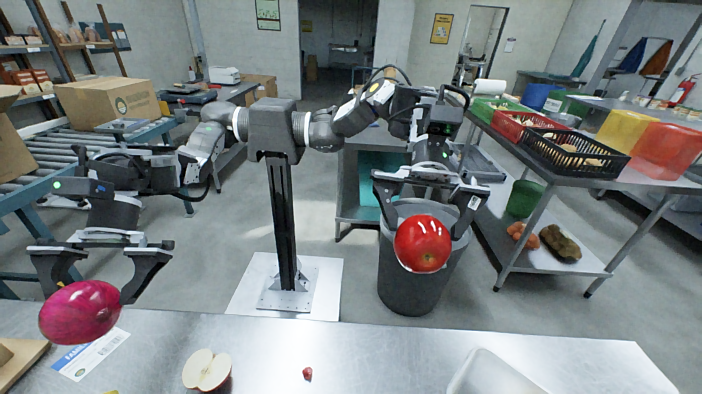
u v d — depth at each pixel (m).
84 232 0.370
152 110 1.889
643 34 7.134
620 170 1.302
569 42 6.696
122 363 0.528
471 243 2.257
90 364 0.522
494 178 2.715
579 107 3.747
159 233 2.120
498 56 7.353
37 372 0.506
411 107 0.426
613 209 2.888
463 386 0.531
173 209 2.396
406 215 1.720
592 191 3.221
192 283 1.739
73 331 0.316
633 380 0.561
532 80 7.652
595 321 1.687
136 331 0.583
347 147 1.665
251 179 2.946
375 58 5.738
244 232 2.194
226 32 5.565
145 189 0.470
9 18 2.719
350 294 1.744
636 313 1.759
